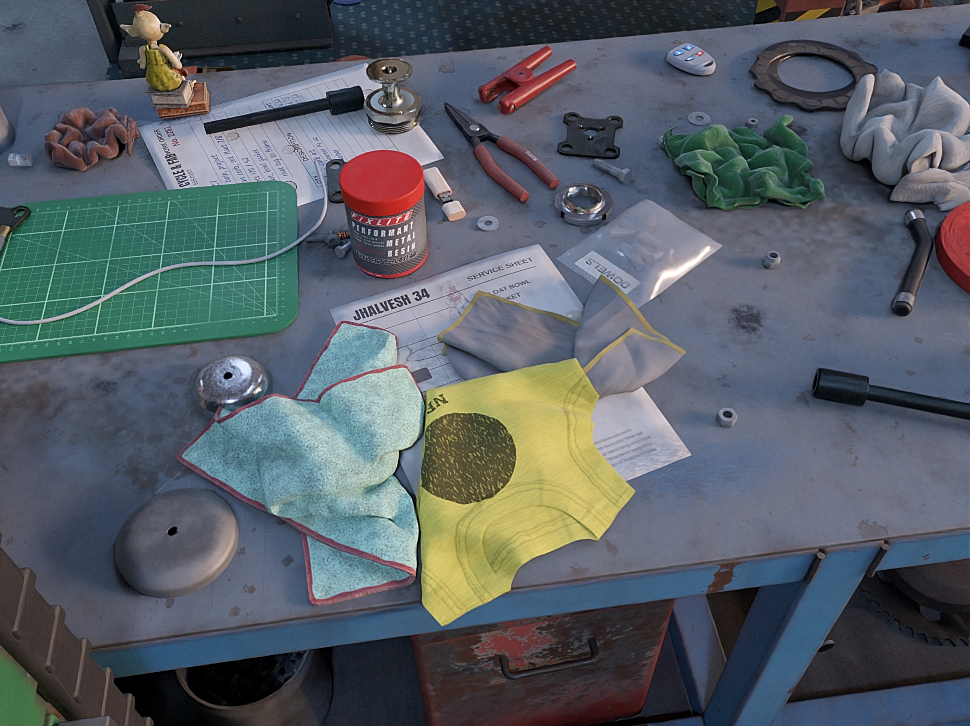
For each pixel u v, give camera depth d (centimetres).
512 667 92.7
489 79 109.5
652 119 103.8
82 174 98.4
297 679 99.1
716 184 91.3
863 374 79.0
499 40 249.7
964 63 110.2
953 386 78.0
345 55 245.6
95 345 81.6
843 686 113.6
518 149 98.5
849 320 83.2
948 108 93.9
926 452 73.7
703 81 108.6
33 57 279.6
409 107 101.0
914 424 75.5
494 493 69.4
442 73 110.5
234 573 67.4
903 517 69.8
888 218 92.2
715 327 82.8
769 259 87.1
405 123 101.0
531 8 260.6
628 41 114.6
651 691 113.3
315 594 65.7
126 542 67.2
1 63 277.5
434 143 101.4
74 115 100.3
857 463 73.0
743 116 103.9
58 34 288.2
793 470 72.7
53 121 104.7
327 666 113.7
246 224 92.1
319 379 78.7
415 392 74.9
